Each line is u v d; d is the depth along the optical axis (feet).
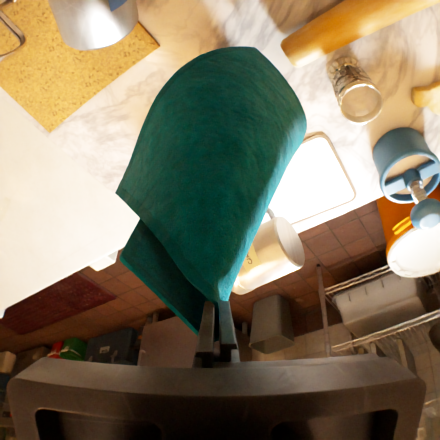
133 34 1.153
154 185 0.739
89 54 1.206
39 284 2.589
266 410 0.244
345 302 6.247
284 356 7.905
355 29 0.974
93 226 2.070
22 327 10.023
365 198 1.645
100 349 9.375
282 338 7.531
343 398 0.243
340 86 1.075
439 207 1.139
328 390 0.244
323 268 6.966
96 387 0.250
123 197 0.839
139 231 0.685
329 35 1.005
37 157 1.724
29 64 1.227
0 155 1.719
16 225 2.113
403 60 1.150
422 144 1.279
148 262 0.616
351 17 0.954
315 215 1.734
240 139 0.752
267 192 0.746
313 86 1.274
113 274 7.504
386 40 1.106
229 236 0.628
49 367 0.281
